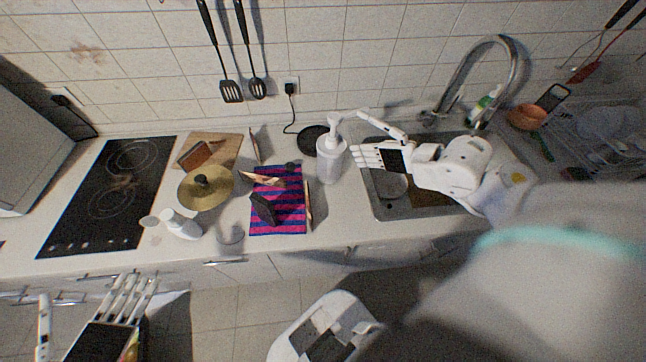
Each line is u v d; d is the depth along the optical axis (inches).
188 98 34.82
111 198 30.49
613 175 33.93
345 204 30.55
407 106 40.22
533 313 3.04
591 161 35.54
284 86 33.64
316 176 33.29
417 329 3.74
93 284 36.88
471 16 29.32
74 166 33.96
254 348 47.98
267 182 31.05
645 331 2.54
